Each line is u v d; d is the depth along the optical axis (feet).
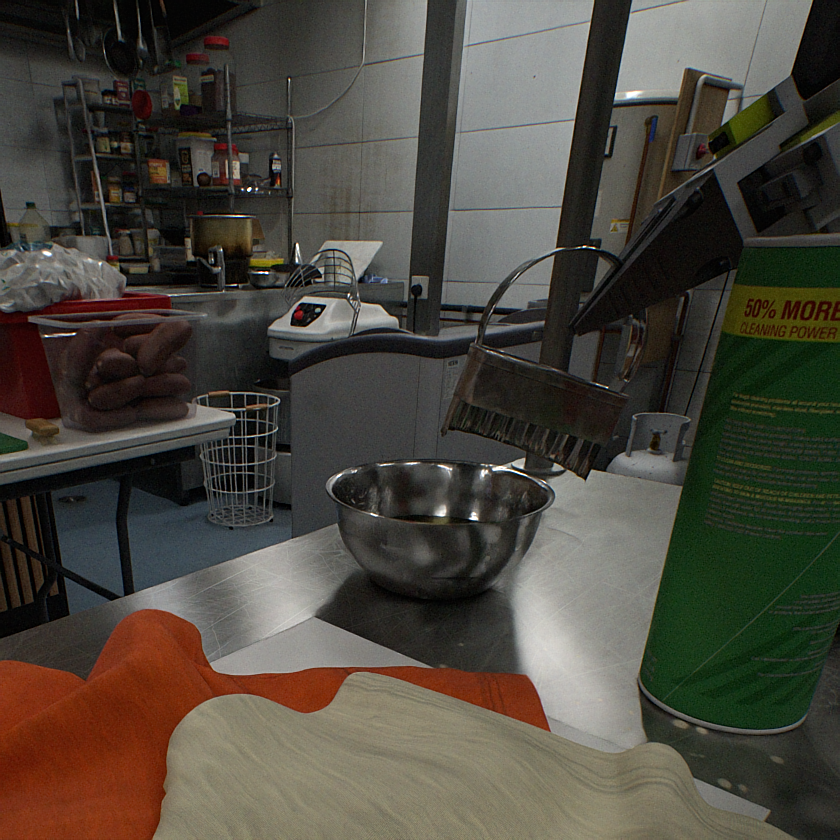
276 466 11.186
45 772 0.837
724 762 1.013
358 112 13.115
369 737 0.955
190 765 0.764
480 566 1.363
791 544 0.945
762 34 9.340
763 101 1.083
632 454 9.903
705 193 1.031
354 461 8.067
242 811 0.737
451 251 12.718
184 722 0.818
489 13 11.259
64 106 15.445
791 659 1.012
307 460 8.538
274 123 13.621
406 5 12.037
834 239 0.821
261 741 0.823
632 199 9.596
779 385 0.890
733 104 9.683
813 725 1.092
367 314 11.316
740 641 1.012
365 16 12.514
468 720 0.984
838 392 0.867
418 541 1.329
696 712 1.078
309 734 0.894
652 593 1.488
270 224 15.158
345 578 1.546
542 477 2.200
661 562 1.629
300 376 8.211
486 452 8.135
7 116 14.790
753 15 9.348
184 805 0.731
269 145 14.589
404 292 13.559
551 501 1.401
